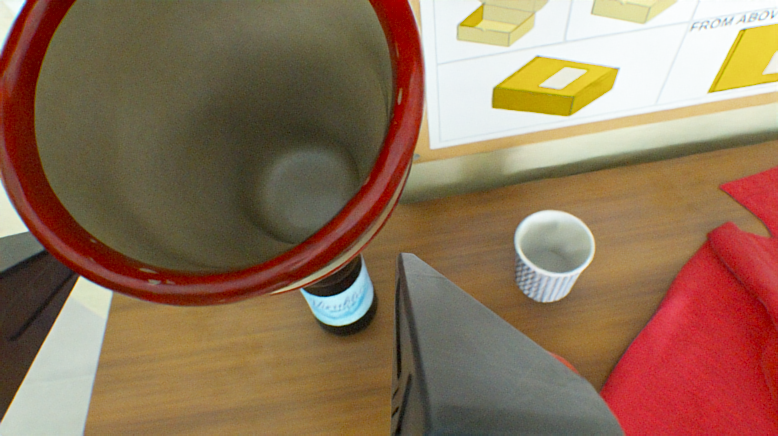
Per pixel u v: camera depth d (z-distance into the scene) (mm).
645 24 370
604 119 453
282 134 183
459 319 86
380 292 451
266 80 148
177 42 122
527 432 60
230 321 453
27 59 90
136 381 431
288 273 80
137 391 425
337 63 130
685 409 362
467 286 444
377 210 82
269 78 147
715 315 399
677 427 356
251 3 120
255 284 80
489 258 457
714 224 448
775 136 522
